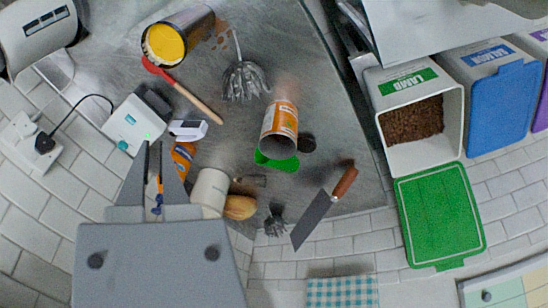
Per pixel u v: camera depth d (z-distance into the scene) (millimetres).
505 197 465
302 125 519
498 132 444
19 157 321
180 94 491
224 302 68
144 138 480
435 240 522
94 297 51
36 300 262
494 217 463
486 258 416
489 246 430
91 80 476
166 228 81
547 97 306
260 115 513
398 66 575
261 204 835
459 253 459
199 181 666
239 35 373
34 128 330
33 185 346
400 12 355
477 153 516
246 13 340
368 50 632
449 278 463
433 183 594
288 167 552
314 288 641
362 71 674
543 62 269
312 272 744
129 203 97
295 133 427
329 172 638
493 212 473
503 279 341
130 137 471
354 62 656
